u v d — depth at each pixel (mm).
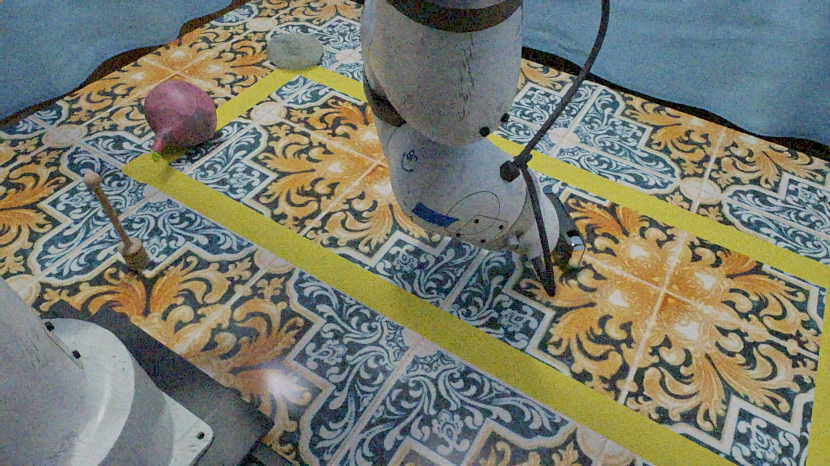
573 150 629
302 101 672
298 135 627
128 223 525
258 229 526
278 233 524
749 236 547
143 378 319
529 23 758
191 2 785
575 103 693
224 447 350
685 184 596
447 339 452
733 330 470
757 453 398
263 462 351
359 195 564
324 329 454
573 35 737
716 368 444
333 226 533
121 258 496
